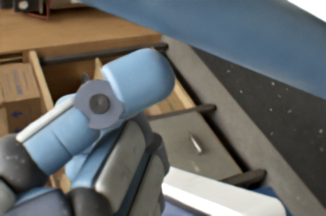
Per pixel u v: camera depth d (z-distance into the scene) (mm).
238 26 103
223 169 1791
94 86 110
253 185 1949
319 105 1494
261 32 106
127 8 96
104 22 2633
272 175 1805
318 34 115
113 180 106
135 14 98
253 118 1886
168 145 1861
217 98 2155
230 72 2009
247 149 1961
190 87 2412
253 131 1900
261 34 106
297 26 111
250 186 1973
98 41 2452
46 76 2439
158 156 135
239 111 1985
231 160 1844
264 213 331
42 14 2590
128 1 93
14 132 2095
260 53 110
